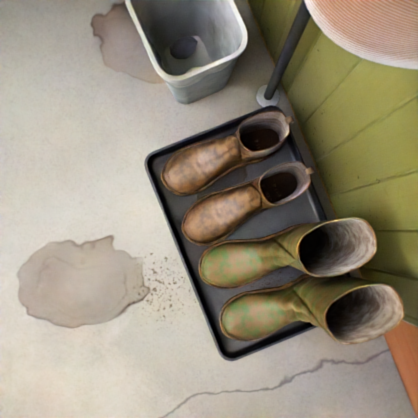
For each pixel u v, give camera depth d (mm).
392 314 759
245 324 1040
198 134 1086
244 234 1102
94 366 1092
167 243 1102
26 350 1092
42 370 1091
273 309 1017
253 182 1017
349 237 847
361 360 1095
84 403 1089
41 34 1118
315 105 947
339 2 174
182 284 1099
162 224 1104
